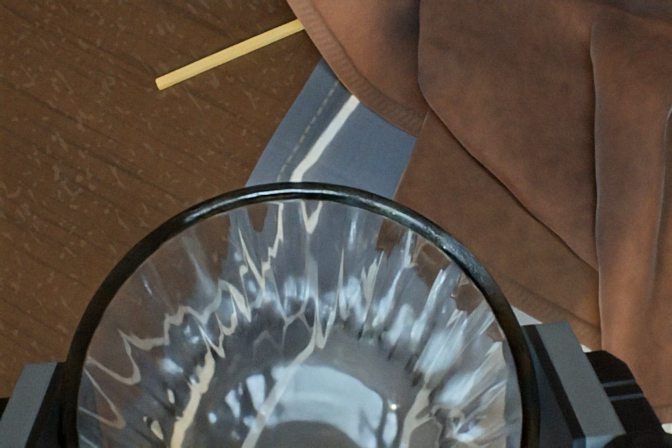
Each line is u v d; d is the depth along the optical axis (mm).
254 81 281
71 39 283
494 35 264
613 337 249
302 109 278
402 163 274
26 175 273
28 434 149
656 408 254
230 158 275
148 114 278
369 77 277
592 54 265
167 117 278
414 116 277
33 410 155
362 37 273
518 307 262
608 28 264
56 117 277
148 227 270
